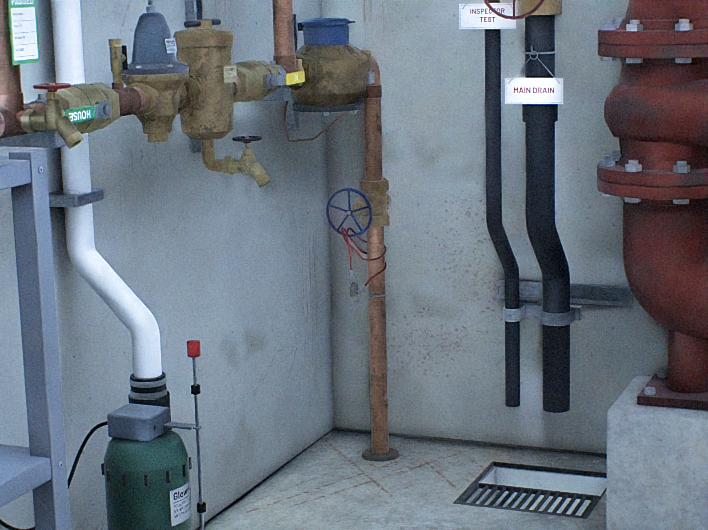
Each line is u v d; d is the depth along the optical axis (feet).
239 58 10.386
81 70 8.123
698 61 9.203
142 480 7.749
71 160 8.172
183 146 9.696
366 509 10.514
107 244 8.883
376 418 11.574
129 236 9.116
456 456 11.620
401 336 11.941
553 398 10.565
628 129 9.321
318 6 11.611
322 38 10.157
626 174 9.308
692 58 9.175
